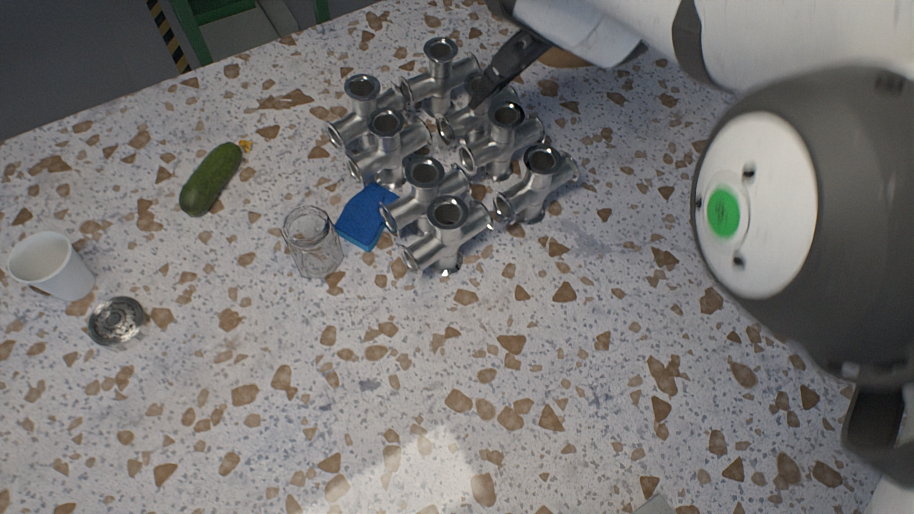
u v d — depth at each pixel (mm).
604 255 849
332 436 709
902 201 165
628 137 965
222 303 793
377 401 732
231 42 2034
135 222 853
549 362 765
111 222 851
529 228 869
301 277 816
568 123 976
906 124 168
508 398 739
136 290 798
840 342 191
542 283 823
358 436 710
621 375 759
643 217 885
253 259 828
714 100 1014
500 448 708
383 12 1102
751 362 774
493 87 740
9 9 2351
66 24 2316
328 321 784
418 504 674
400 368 755
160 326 773
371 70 1024
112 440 698
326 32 1069
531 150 777
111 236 840
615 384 753
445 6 1116
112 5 2381
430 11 1108
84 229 844
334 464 693
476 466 697
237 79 1003
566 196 900
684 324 798
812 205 179
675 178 925
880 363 191
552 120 978
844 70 188
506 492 683
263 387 737
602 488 689
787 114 187
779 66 271
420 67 1031
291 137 942
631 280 830
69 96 2124
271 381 741
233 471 685
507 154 863
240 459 692
